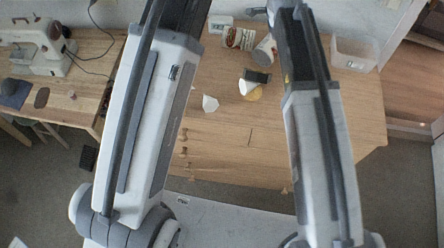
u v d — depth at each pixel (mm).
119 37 1213
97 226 377
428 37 2161
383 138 914
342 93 986
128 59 357
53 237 1484
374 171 1753
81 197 404
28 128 1804
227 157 1252
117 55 1167
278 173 1364
